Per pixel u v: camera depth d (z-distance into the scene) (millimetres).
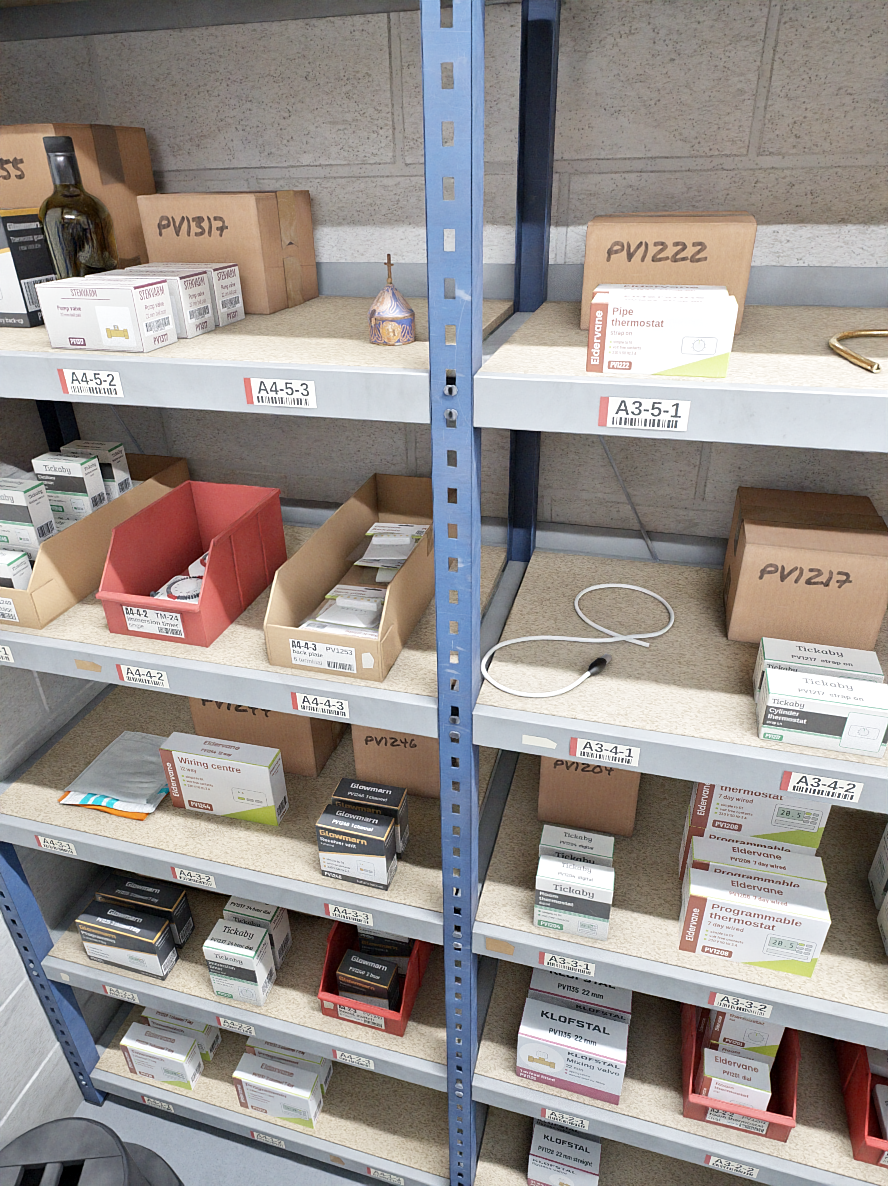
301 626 987
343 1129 1531
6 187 969
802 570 916
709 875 994
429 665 953
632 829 1185
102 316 790
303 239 1048
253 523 1077
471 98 582
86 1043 1612
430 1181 1450
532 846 1183
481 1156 1484
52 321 810
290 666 952
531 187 999
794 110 894
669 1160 1472
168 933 1402
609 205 991
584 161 979
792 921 946
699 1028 1272
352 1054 1298
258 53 1018
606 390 660
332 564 1109
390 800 1130
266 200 946
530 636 997
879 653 955
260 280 969
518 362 725
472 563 779
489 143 995
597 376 674
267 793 1197
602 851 1045
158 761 1352
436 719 890
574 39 918
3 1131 1468
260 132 1065
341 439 1257
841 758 791
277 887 1130
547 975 1280
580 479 1179
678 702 878
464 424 708
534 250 1035
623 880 1124
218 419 1302
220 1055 1664
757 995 966
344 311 1002
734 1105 1145
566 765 1158
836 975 987
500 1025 1324
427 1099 1577
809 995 965
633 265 809
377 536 1189
